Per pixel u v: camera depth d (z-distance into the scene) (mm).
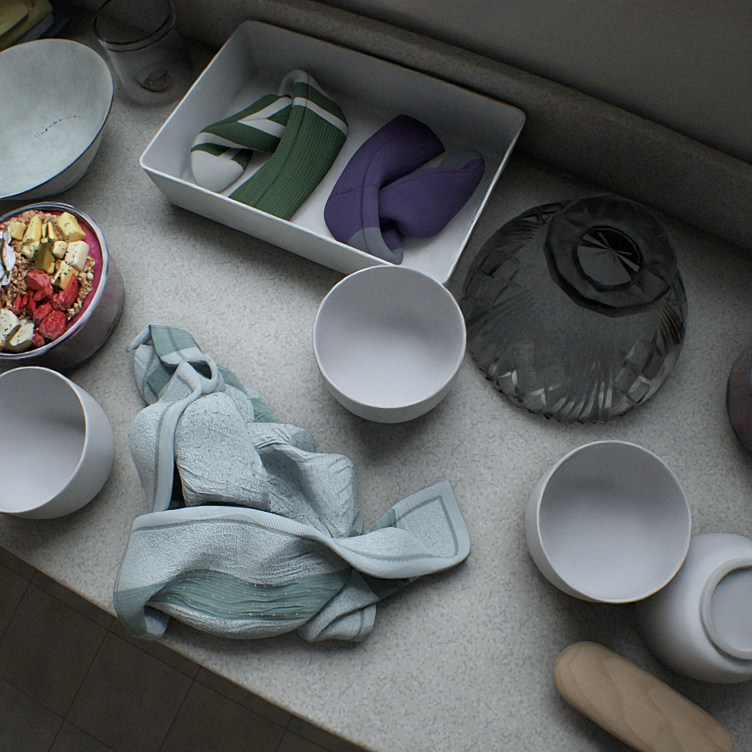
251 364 573
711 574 441
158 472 479
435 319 552
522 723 485
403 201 569
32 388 521
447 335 546
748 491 537
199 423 481
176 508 524
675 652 449
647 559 494
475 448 550
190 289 595
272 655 502
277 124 599
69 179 576
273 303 590
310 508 510
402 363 558
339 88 643
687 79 492
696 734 444
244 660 500
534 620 508
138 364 542
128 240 611
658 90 518
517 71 552
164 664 1329
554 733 482
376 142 602
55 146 630
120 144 646
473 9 528
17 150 622
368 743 482
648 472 489
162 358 519
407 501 525
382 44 576
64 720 1290
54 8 667
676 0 432
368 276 516
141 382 548
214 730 1290
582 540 514
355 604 482
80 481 472
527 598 514
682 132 547
